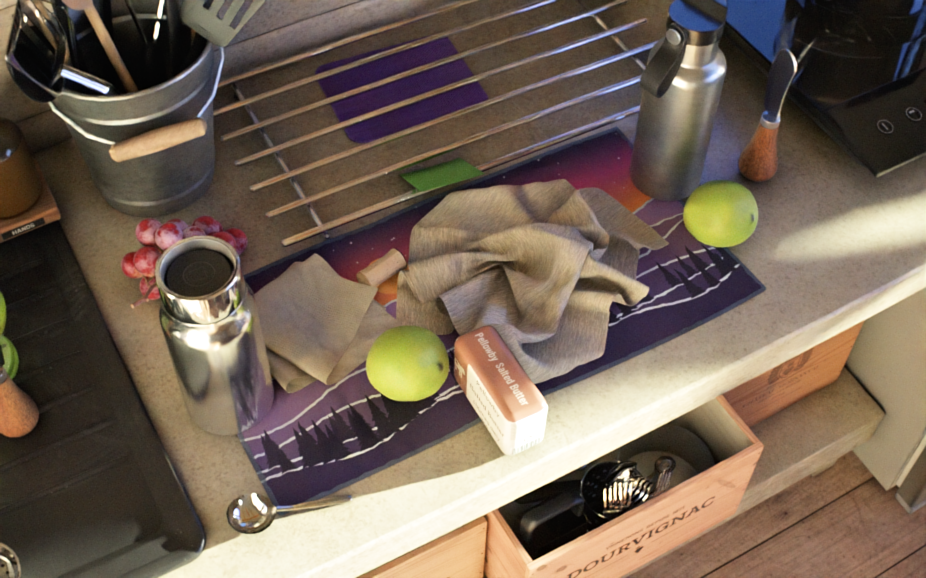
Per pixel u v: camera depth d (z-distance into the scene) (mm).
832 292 1140
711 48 1066
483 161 1238
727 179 1230
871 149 1183
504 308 1114
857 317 1160
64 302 1112
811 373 1853
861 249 1175
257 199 1200
